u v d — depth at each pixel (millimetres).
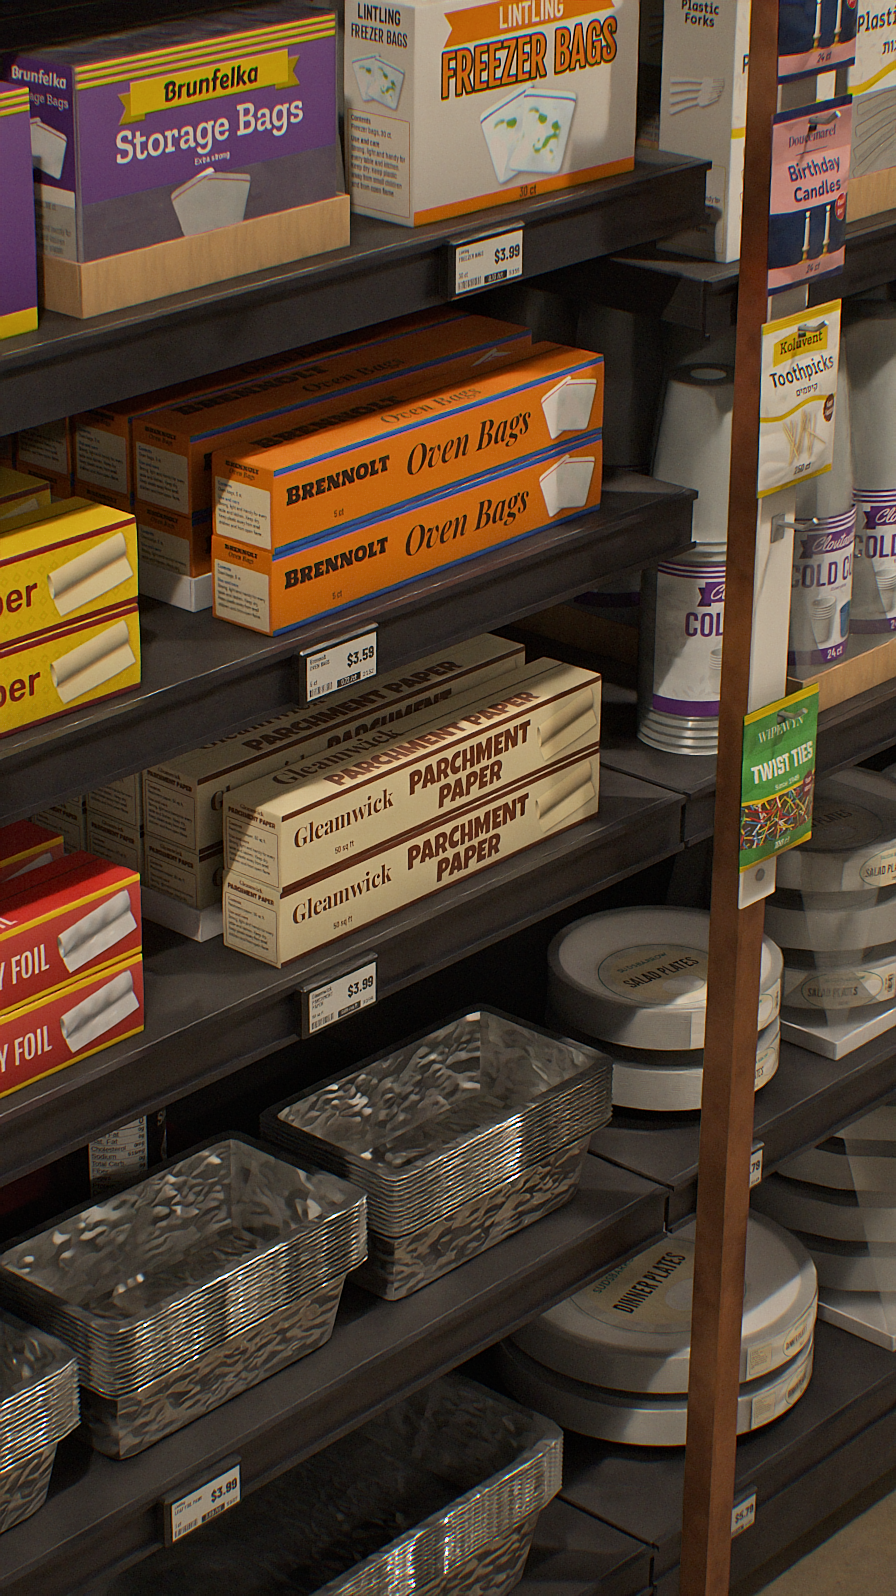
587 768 2338
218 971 2148
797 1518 2813
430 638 2145
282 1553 2564
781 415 2211
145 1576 2537
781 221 2156
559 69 2108
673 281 2272
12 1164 1995
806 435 2234
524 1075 2517
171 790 2166
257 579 2049
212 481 2050
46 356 1831
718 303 2271
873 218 2404
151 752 1985
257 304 1946
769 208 2153
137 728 1970
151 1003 2108
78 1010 2026
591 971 2649
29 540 1904
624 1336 2769
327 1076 2673
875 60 2370
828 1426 2806
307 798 2133
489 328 2266
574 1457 2762
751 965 2408
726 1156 2459
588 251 2147
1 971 1967
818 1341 2918
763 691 2317
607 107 2152
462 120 2059
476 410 2143
